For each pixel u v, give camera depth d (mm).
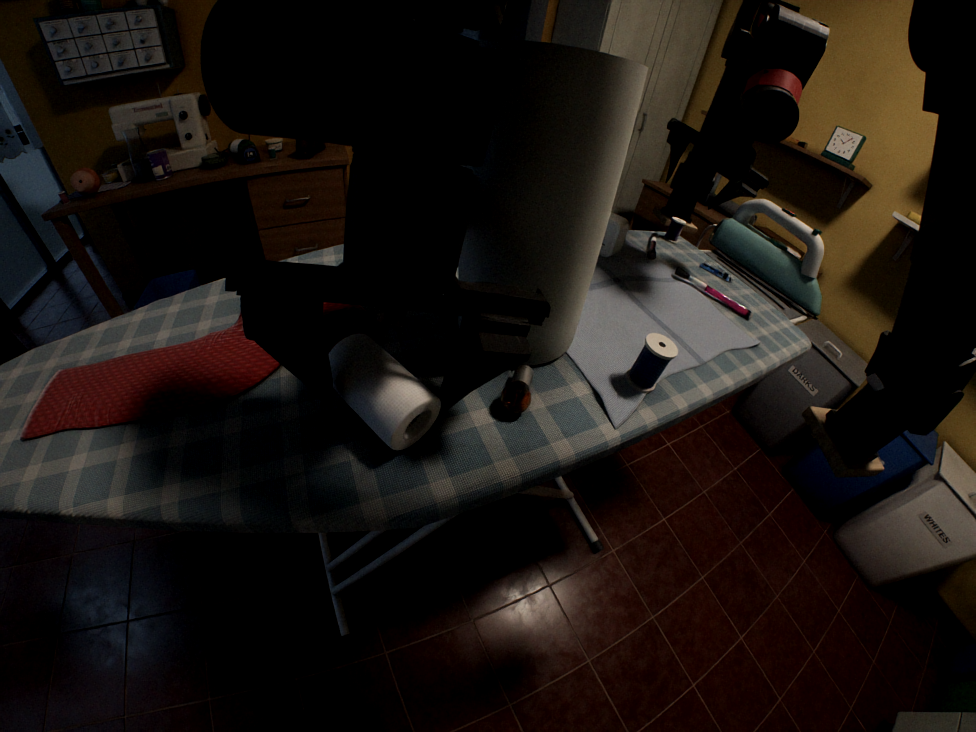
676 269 471
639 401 282
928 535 736
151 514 151
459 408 252
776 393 1310
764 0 277
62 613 519
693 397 300
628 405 278
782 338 423
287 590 781
